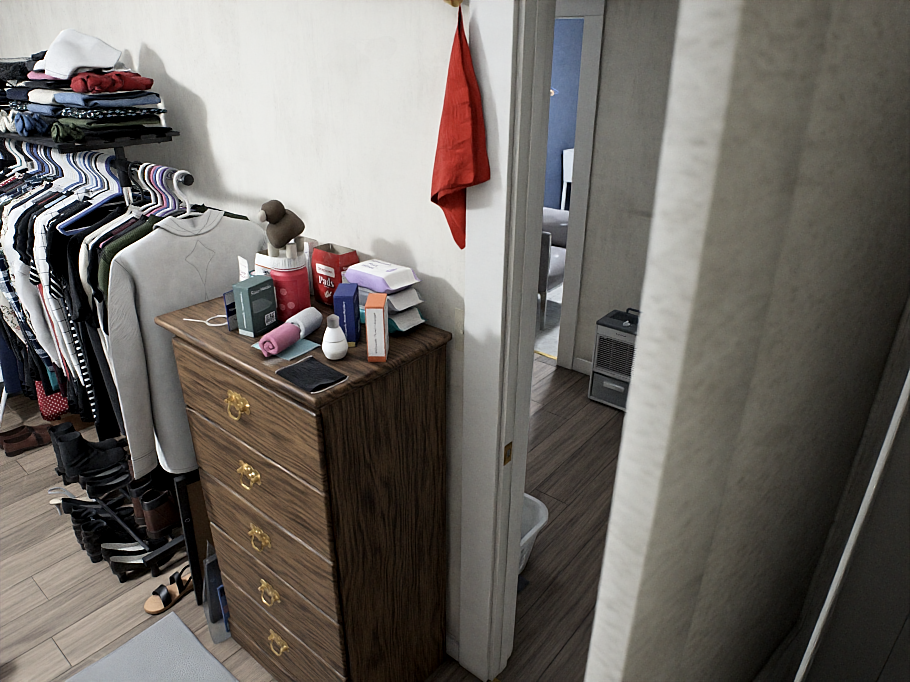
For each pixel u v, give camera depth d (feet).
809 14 1.137
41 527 8.456
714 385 1.393
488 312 4.756
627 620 1.568
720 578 2.088
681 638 1.891
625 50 10.193
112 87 5.777
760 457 1.934
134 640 6.791
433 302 5.184
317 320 4.937
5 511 8.734
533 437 10.658
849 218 1.776
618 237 11.376
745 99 1.075
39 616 7.080
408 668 6.096
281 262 4.933
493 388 4.980
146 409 5.577
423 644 6.201
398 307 4.806
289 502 4.874
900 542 3.353
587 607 7.348
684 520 1.551
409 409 4.950
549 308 16.069
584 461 10.032
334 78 5.081
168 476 6.393
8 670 6.414
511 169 4.267
